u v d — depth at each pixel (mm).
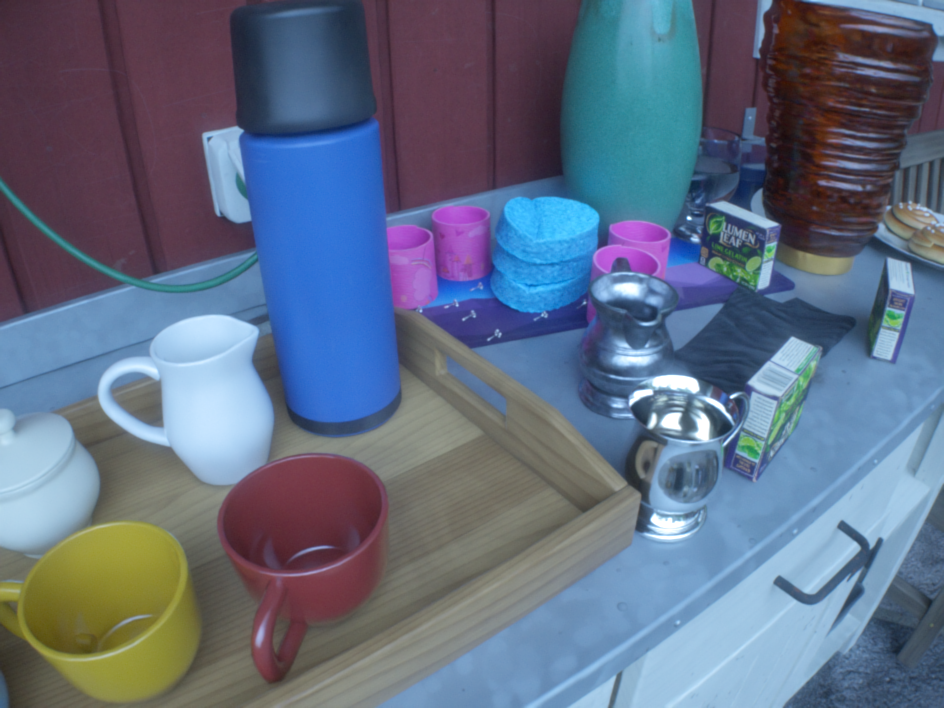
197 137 587
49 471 348
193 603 295
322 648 330
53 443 361
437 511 416
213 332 433
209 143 578
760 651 589
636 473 384
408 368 552
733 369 549
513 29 717
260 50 340
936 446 924
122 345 608
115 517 408
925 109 1408
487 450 465
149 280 599
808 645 757
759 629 555
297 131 361
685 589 367
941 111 1473
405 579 370
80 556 311
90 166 543
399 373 549
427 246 635
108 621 325
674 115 619
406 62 669
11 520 338
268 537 366
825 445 469
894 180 1291
